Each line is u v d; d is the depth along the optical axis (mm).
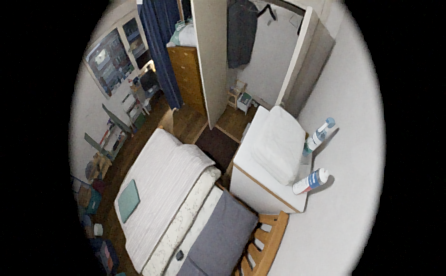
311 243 291
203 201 1065
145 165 1166
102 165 1413
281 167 410
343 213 195
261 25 1276
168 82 1787
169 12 1064
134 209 913
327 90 573
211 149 1930
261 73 1906
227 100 2281
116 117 1646
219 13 895
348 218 163
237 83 2458
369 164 131
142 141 1999
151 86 1867
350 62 274
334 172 327
